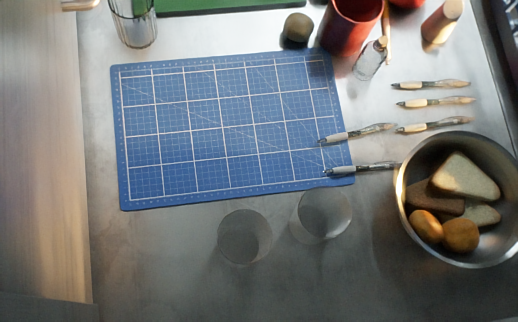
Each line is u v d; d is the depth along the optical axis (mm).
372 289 768
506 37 893
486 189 778
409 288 773
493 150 772
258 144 815
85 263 678
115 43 848
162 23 866
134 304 735
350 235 789
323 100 846
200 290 748
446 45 897
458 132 766
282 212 790
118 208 772
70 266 595
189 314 737
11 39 469
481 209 781
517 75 875
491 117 865
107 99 820
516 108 874
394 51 886
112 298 735
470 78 883
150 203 775
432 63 885
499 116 867
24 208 453
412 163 794
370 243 788
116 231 762
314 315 751
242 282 756
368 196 809
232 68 849
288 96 843
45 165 537
